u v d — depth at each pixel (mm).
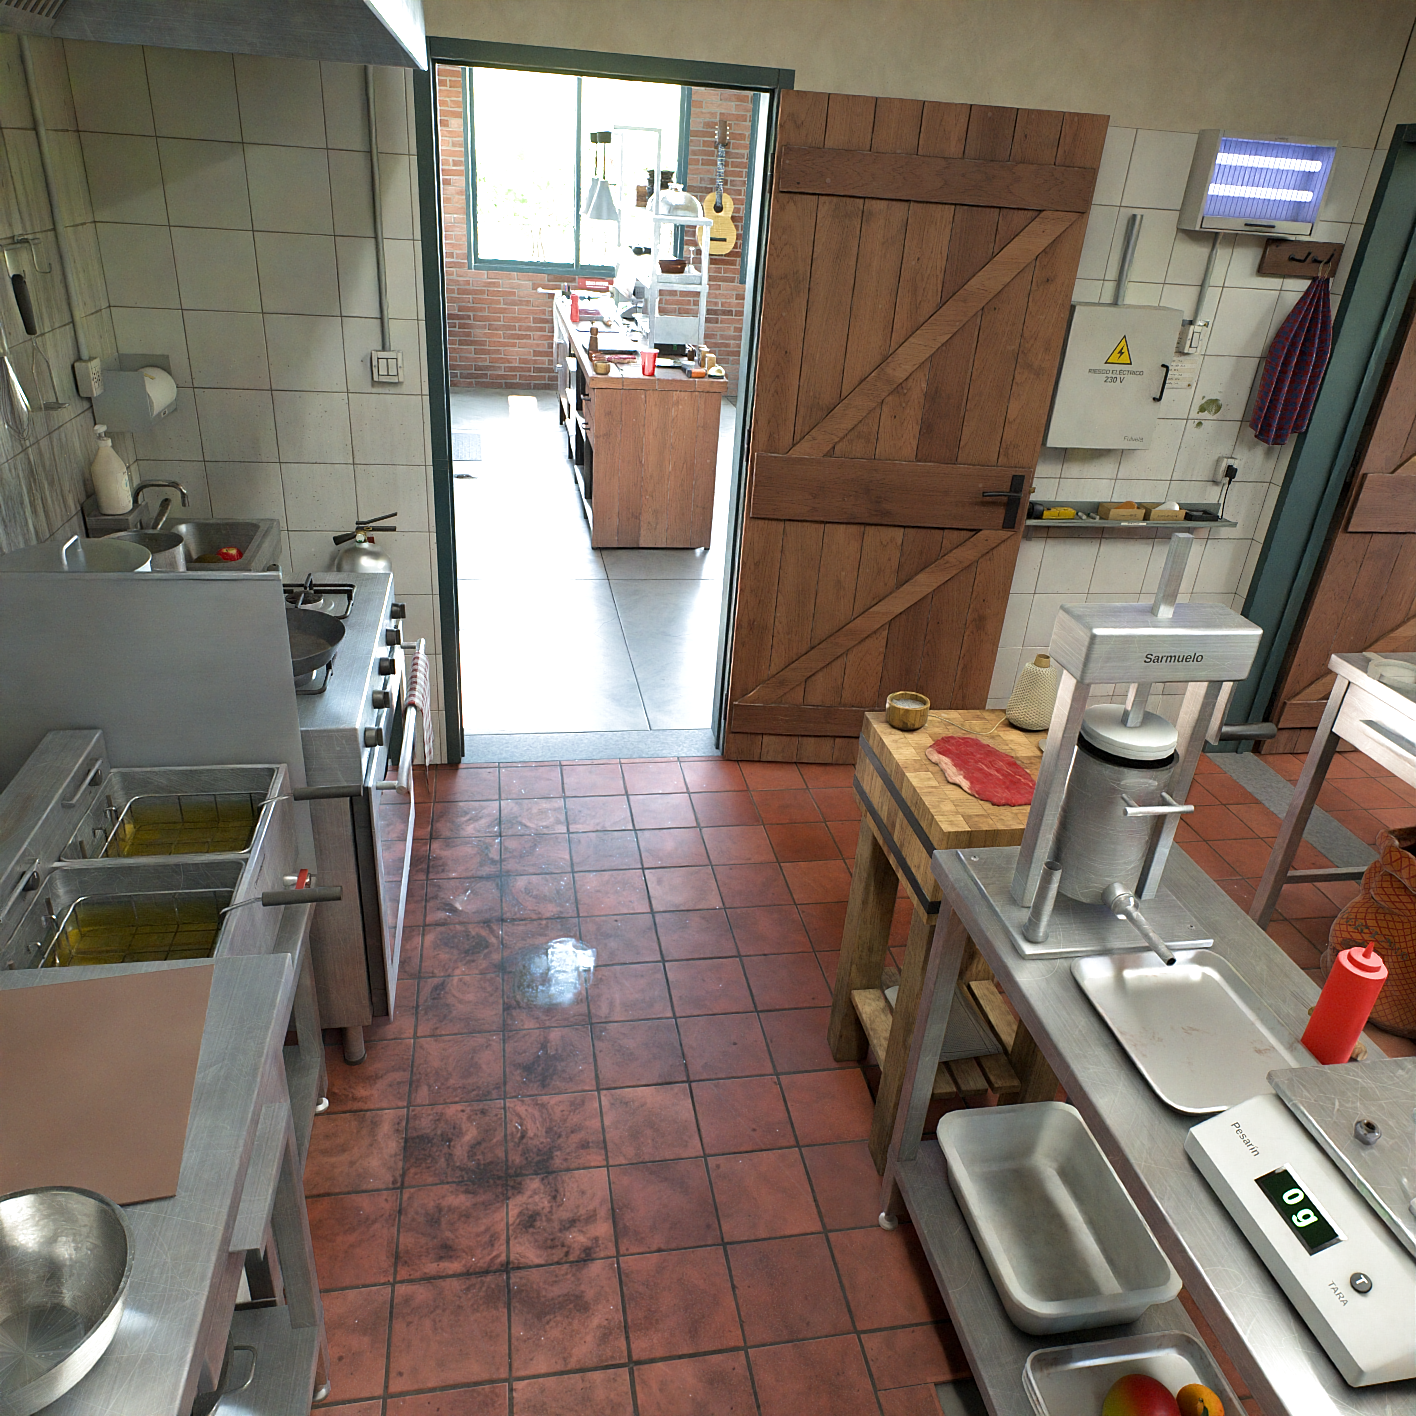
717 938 2885
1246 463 3611
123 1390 905
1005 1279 1689
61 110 2517
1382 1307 1001
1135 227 3137
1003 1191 1975
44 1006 1283
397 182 2790
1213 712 1498
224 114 2656
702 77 2802
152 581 1763
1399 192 3170
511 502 6324
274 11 2247
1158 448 3528
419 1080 2378
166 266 2785
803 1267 2037
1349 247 3300
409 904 2926
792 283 3026
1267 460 3620
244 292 2845
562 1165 2205
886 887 2286
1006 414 3220
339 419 3036
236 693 1878
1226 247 3257
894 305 3064
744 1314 1945
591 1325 1907
